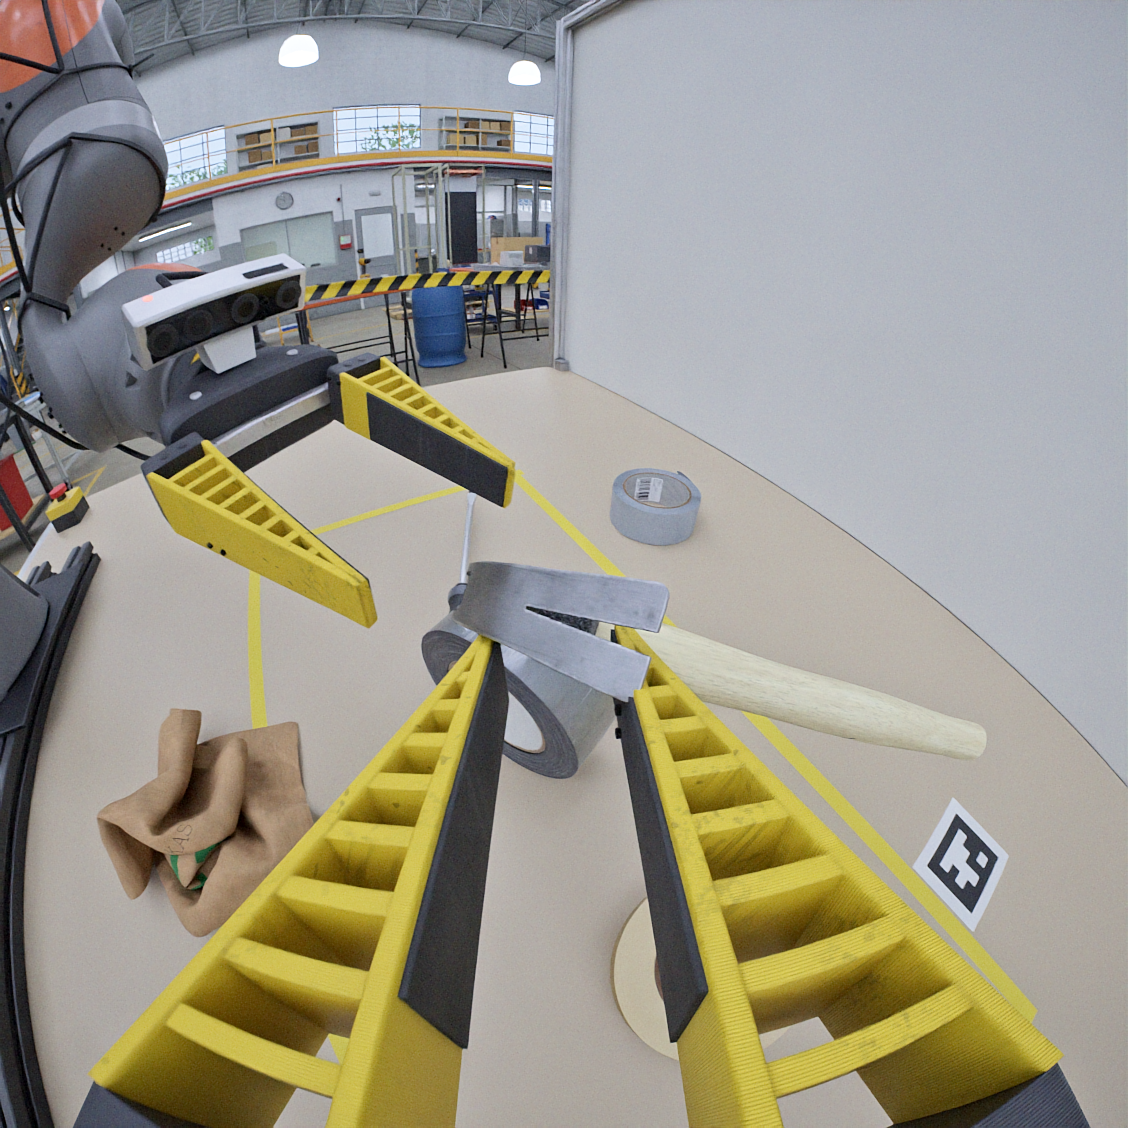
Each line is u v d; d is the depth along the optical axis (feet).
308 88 18.452
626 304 2.592
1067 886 0.502
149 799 0.571
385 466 2.134
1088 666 0.845
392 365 0.651
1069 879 0.514
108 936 0.450
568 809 0.919
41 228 0.316
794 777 0.958
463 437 0.559
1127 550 0.671
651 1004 0.540
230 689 1.086
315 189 17.564
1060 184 0.447
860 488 1.674
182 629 1.241
